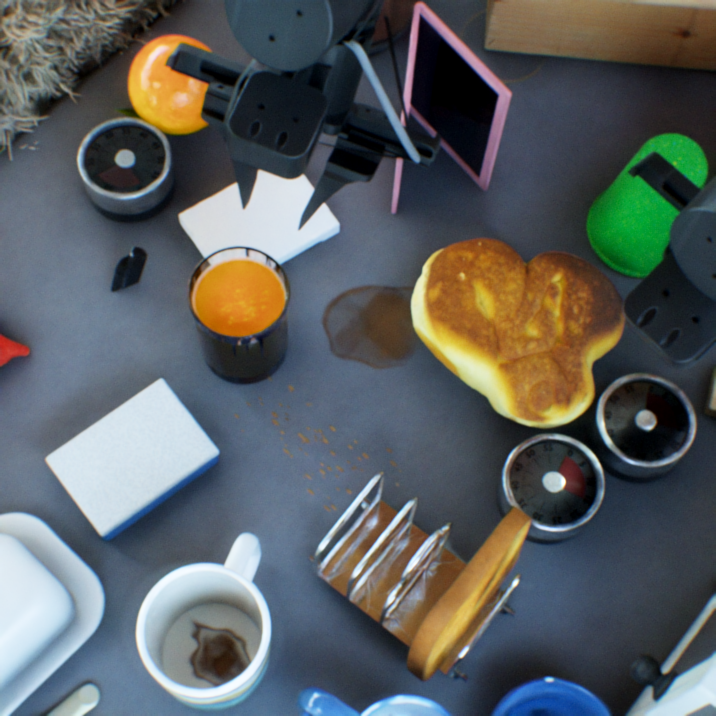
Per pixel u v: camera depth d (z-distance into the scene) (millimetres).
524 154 1070
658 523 959
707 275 641
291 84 739
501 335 952
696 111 1090
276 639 920
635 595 939
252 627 916
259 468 965
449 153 1064
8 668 876
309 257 1029
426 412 985
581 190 1059
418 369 998
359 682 911
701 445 982
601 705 870
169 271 1021
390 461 970
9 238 1027
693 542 955
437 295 954
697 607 937
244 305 923
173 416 950
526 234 1043
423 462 971
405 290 1021
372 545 933
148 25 1106
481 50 1105
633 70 1103
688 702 740
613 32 1064
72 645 898
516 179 1061
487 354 943
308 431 977
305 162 735
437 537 838
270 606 928
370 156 816
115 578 932
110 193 999
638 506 963
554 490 925
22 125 1060
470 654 920
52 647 905
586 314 974
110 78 1084
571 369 955
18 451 964
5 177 1047
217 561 939
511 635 926
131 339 999
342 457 970
